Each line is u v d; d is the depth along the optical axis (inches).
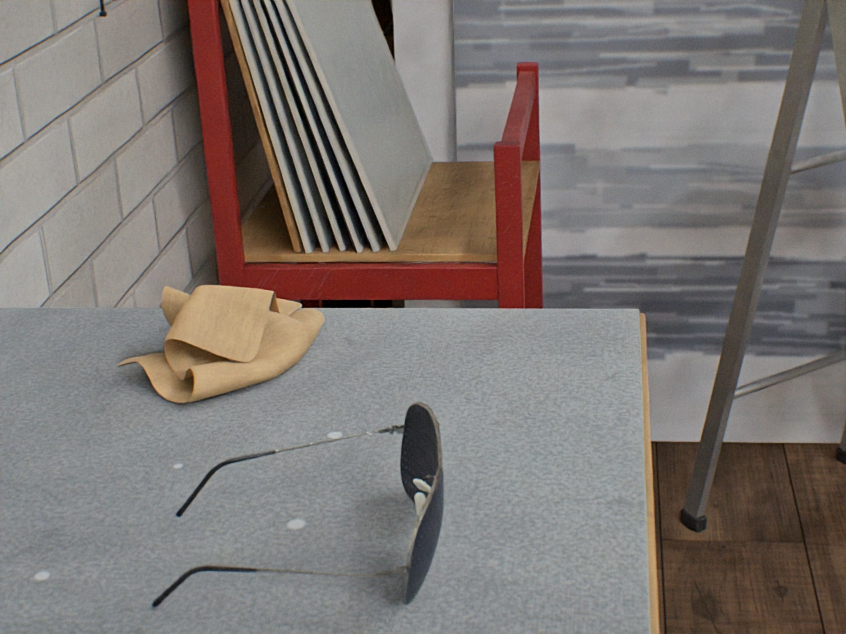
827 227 95.65
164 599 26.44
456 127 97.24
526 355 36.23
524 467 30.85
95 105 64.02
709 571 85.68
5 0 54.40
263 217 83.08
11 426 33.92
